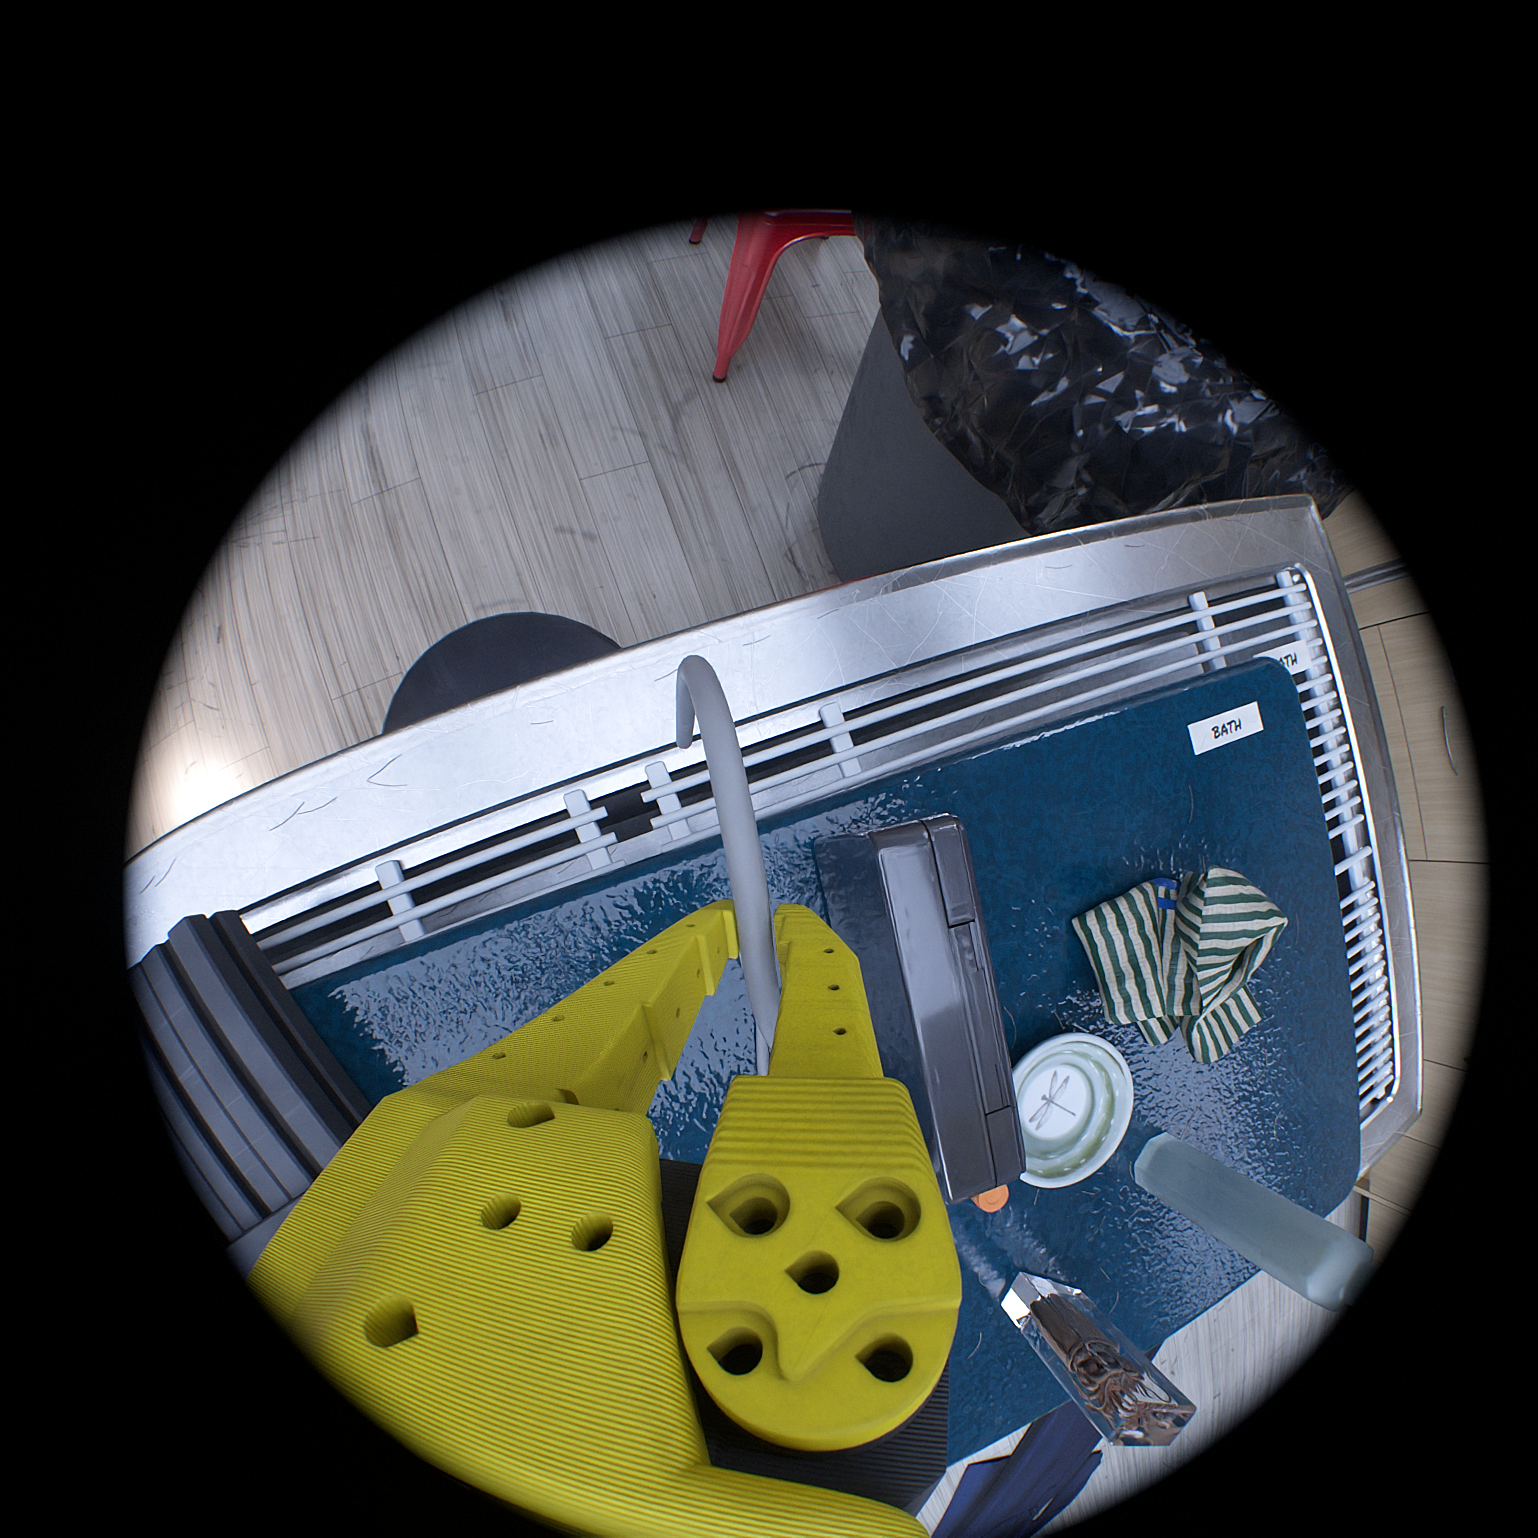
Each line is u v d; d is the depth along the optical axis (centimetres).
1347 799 45.7
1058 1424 153.6
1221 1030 35.6
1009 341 44.7
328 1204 5.2
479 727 30.6
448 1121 5.5
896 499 82.9
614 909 30.0
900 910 22.1
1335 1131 43.2
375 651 107.1
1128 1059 37.4
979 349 46.5
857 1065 7.4
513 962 29.1
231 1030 22.7
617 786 33.8
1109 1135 35.3
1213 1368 170.5
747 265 88.6
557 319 108.8
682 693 16.8
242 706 101.7
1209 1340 168.0
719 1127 5.2
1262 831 38.9
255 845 28.3
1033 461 52.2
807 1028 8.1
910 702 36.0
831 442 123.7
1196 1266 40.5
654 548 117.5
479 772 30.8
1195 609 41.3
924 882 22.3
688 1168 5.6
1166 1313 40.3
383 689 108.0
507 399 108.4
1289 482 46.9
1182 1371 166.6
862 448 83.1
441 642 61.2
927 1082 22.9
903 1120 5.2
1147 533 38.8
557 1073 7.3
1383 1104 49.2
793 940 10.2
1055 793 35.0
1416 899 133.4
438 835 31.4
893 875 22.0
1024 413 48.4
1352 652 44.2
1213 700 37.3
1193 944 31.3
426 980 28.2
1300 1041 41.2
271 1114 23.8
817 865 32.1
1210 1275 41.0
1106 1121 35.7
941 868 22.4
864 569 104.4
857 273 122.0
